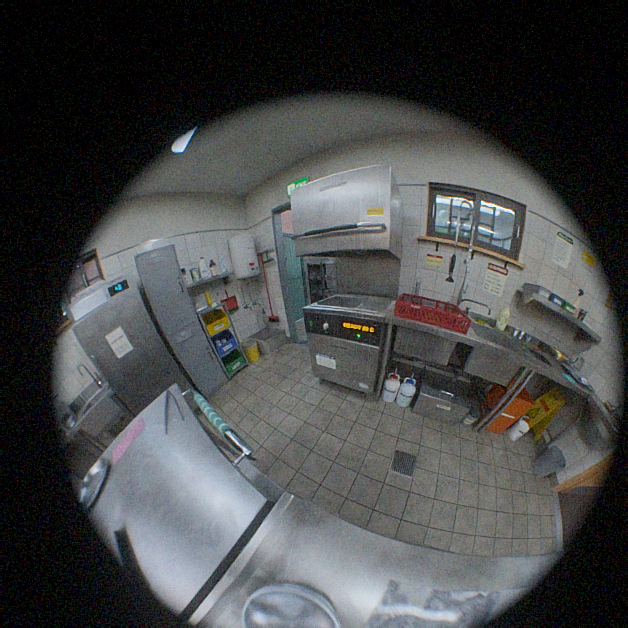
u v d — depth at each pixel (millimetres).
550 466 423
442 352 895
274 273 1783
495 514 492
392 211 490
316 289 3496
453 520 575
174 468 201
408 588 79
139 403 647
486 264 720
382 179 352
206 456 242
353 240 641
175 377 959
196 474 206
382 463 982
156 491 145
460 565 84
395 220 581
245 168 543
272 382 1711
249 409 1395
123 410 543
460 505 638
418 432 1151
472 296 954
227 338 1804
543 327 631
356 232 603
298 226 681
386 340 1021
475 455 891
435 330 776
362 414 1339
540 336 688
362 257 1158
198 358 1280
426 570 95
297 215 629
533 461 636
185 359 1138
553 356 577
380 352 1105
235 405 1432
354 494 824
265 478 759
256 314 2269
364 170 340
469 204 428
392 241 626
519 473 631
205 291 1364
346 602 73
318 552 136
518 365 606
